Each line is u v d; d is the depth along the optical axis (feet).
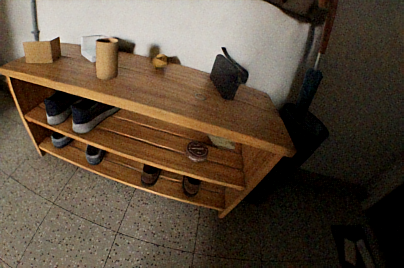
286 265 1.760
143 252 1.625
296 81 1.959
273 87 2.084
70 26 1.864
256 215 2.346
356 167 2.704
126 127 1.928
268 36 1.691
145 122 2.082
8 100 2.688
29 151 2.063
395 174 2.253
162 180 2.179
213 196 2.177
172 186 2.148
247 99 1.707
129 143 1.754
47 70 1.230
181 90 1.465
